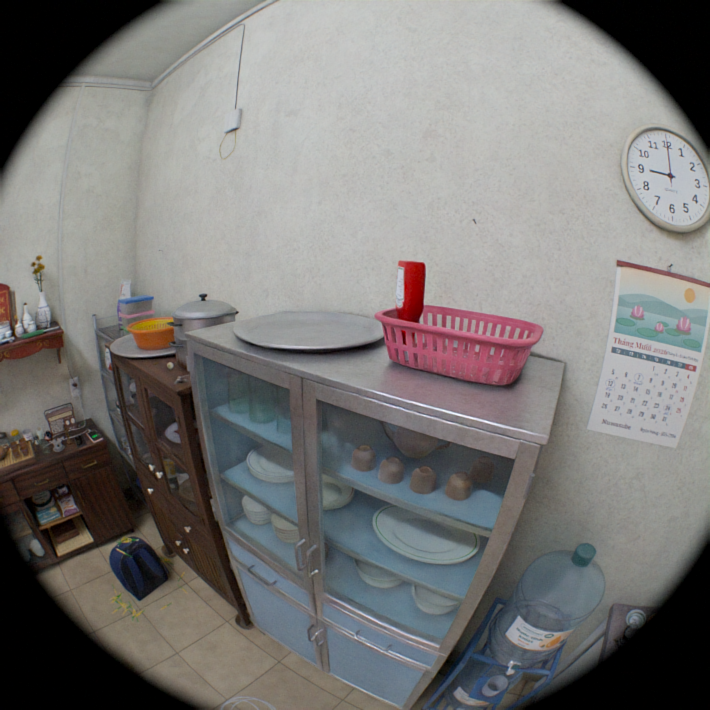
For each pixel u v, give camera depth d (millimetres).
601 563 813
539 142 730
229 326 1039
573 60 582
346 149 1050
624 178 607
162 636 1210
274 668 1193
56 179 1426
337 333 984
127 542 1451
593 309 759
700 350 586
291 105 1128
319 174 1128
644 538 719
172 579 1664
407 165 953
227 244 1467
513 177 798
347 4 877
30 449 1373
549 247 793
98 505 1700
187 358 969
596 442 804
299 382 723
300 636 1115
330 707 979
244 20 1163
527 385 660
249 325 997
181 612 1430
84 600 1212
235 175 1364
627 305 701
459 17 705
